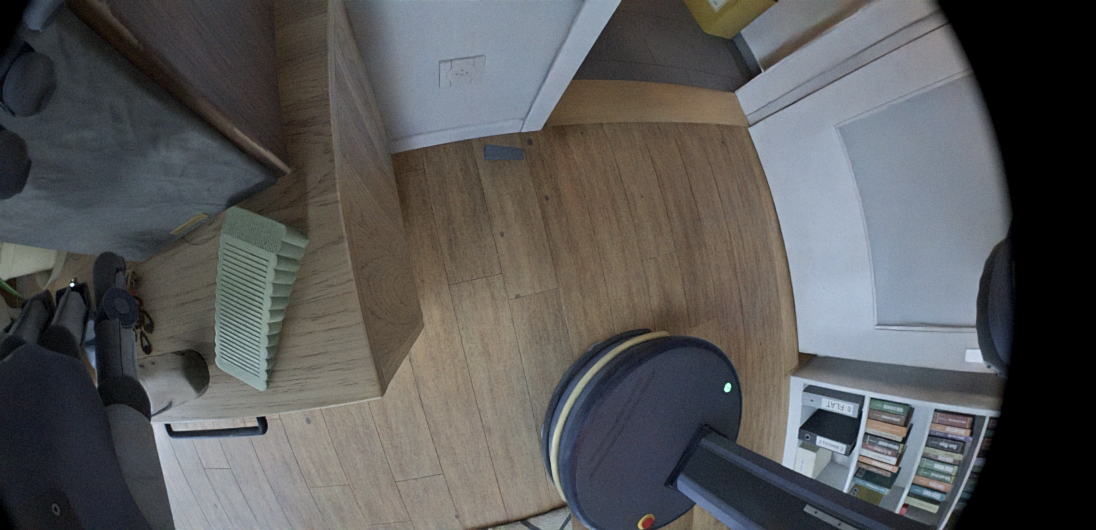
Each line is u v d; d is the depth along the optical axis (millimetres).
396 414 802
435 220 833
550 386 851
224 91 112
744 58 1030
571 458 587
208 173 135
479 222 846
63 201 61
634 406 602
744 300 947
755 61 974
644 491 601
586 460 587
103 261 64
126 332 65
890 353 485
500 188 856
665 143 928
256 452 744
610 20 936
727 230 947
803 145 743
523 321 849
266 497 737
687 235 922
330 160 208
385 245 378
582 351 865
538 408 845
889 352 490
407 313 445
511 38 475
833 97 525
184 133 97
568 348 861
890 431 407
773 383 962
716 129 966
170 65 66
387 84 536
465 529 807
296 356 200
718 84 987
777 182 931
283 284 189
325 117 208
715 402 630
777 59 849
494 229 850
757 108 911
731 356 932
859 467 546
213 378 190
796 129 746
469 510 811
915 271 368
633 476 599
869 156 475
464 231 841
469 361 829
